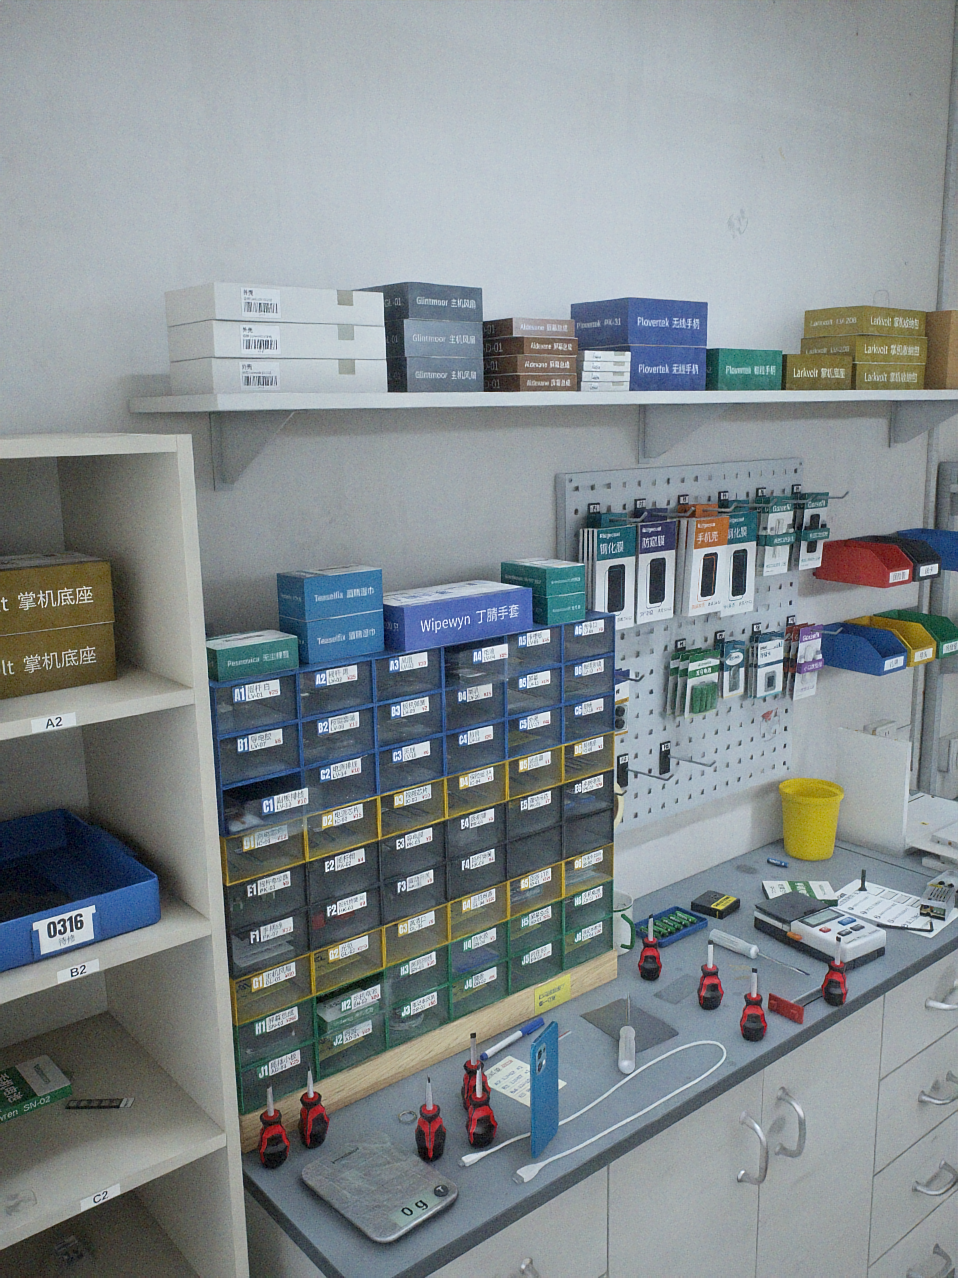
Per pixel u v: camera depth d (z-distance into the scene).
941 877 2.165
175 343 1.299
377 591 1.454
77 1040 1.389
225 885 1.349
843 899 2.105
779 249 2.121
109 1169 1.150
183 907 1.186
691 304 1.707
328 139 1.489
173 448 1.056
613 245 1.846
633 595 1.887
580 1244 1.437
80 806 1.395
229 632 1.502
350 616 1.432
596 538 1.809
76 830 1.322
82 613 1.108
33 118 1.254
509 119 1.674
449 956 1.593
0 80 1.227
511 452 1.771
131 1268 1.347
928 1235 2.102
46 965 1.066
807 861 2.283
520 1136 1.430
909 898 2.104
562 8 1.707
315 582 1.389
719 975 1.833
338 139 1.498
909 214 2.379
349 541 1.602
